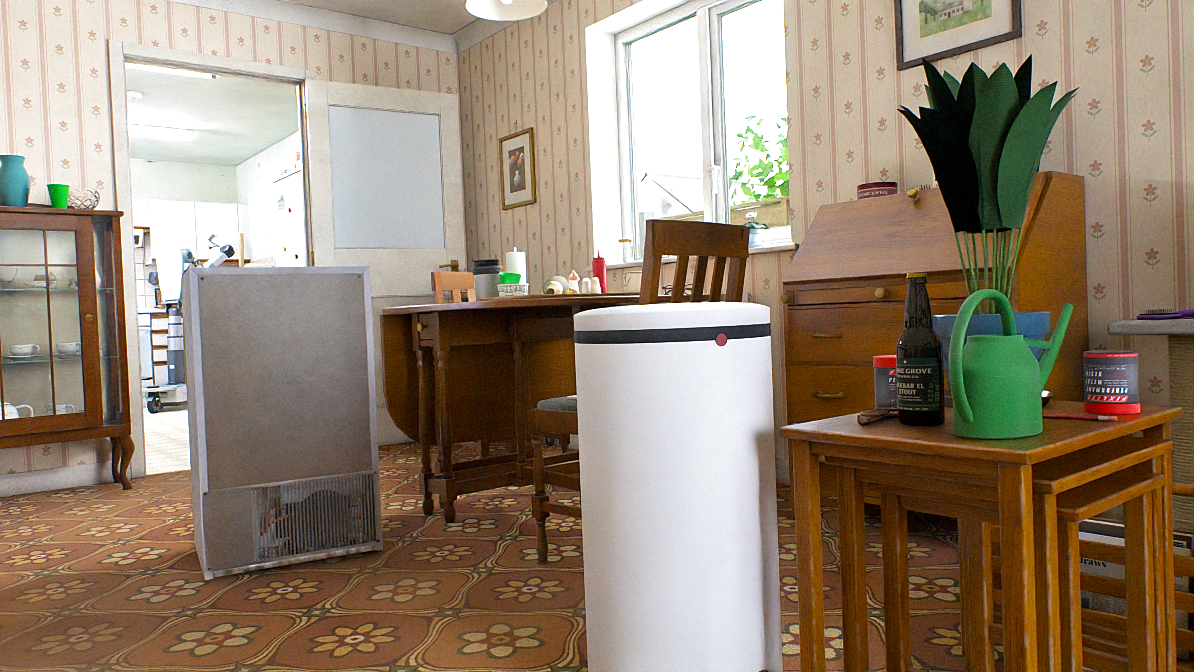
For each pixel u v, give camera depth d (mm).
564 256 4313
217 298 2262
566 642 1758
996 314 1370
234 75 4304
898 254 2380
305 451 2372
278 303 2338
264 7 4336
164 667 1712
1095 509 1106
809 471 1277
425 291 4762
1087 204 2366
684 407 1315
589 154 4115
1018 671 1039
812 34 3064
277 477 2336
